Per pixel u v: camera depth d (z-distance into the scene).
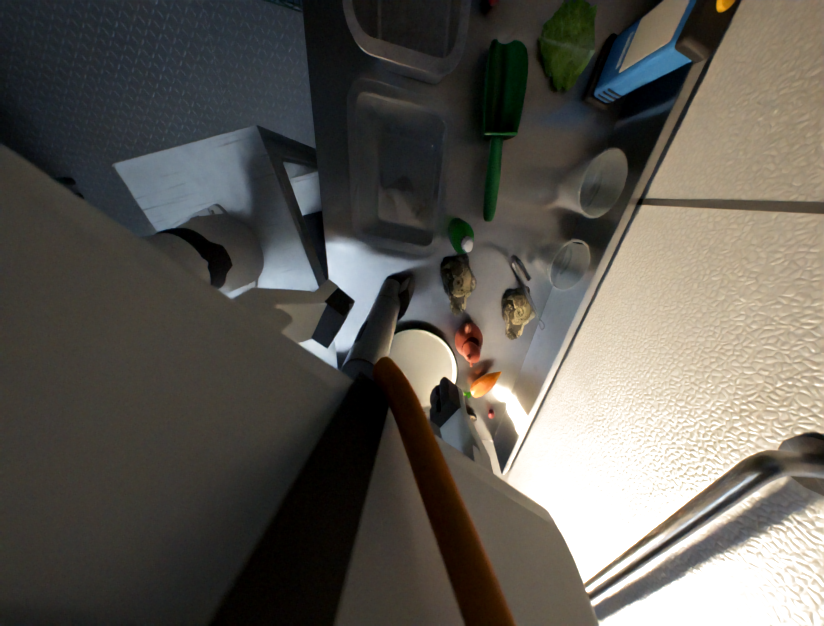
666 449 0.271
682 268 0.272
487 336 0.543
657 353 0.291
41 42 0.859
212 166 0.464
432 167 0.379
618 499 0.325
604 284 0.384
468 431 0.100
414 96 0.336
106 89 0.926
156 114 0.968
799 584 0.175
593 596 0.288
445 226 0.423
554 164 0.384
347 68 0.319
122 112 0.960
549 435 0.492
